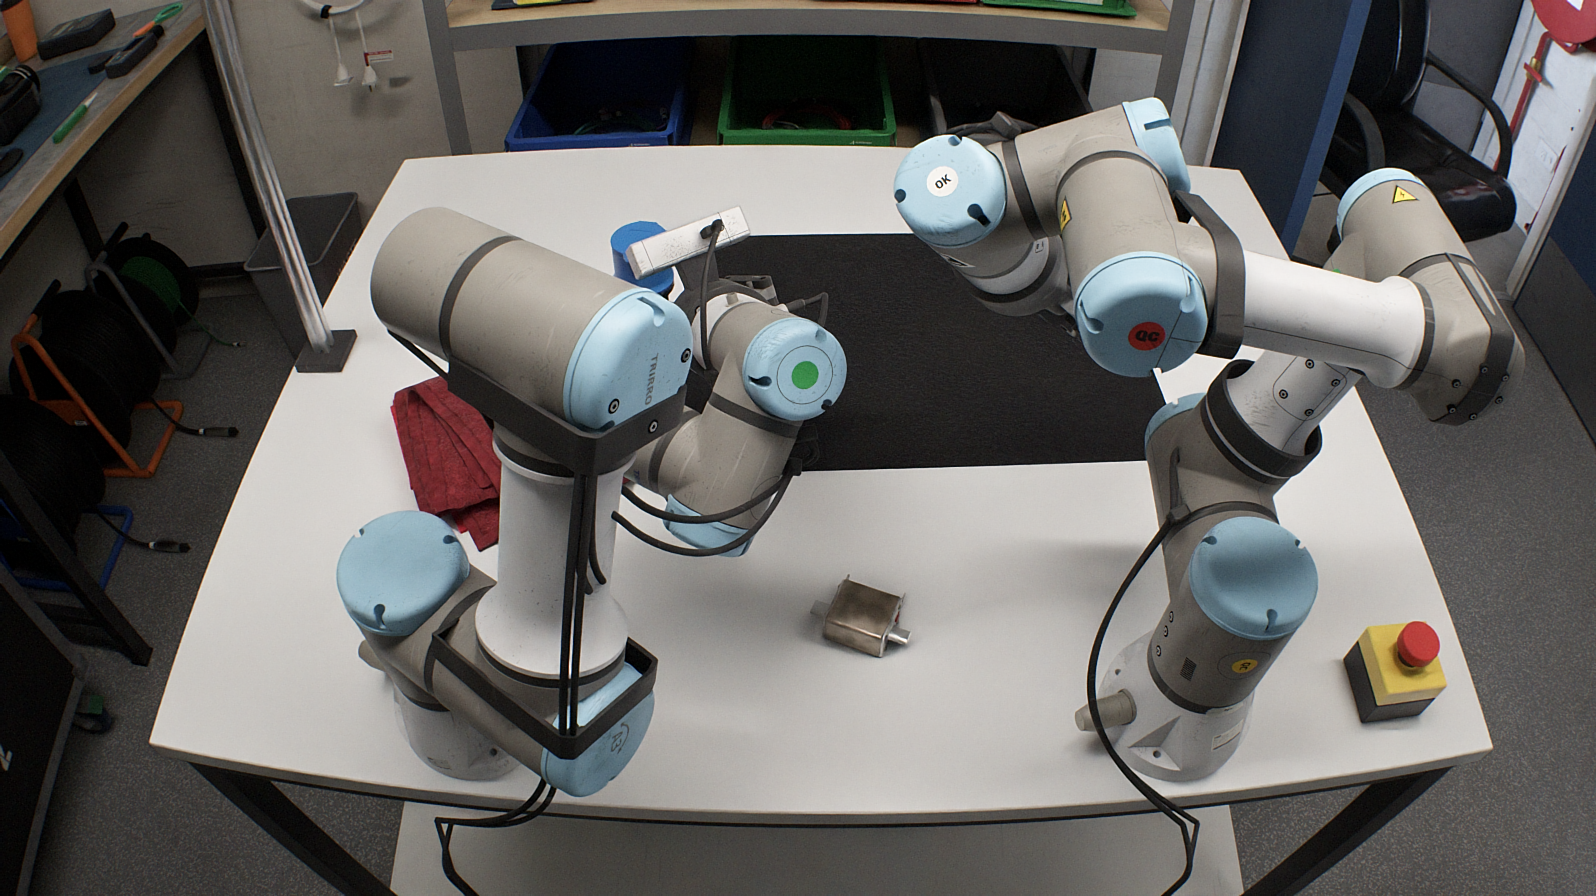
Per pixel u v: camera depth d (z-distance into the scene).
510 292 0.454
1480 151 3.007
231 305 2.362
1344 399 1.012
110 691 1.562
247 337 2.273
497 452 0.484
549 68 1.842
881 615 0.789
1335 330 0.467
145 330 2.030
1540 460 2.069
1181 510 0.661
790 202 1.223
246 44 1.863
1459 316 0.463
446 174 1.276
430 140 2.111
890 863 1.244
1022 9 1.452
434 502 0.852
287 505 0.881
